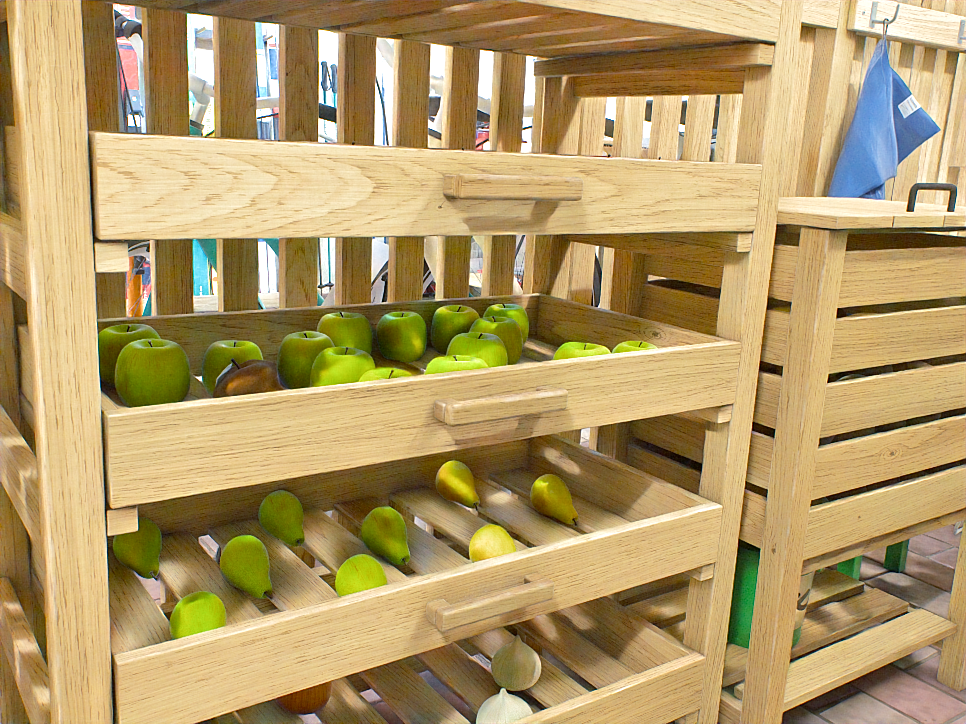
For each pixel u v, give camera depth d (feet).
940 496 4.640
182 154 2.256
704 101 5.245
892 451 4.295
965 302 4.950
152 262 3.740
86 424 2.277
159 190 2.244
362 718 3.728
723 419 3.673
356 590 3.142
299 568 3.494
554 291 4.601
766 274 3.626
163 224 2.266
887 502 4.367
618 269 4.625
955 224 4.061
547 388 3.039
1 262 2.516
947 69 6.507
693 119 5.241
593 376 3.197
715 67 3.546
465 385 2.892
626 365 3.277
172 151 2.242
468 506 4.154
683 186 3.248
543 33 3.535
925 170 6.656
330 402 2.633
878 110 5.640
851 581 5.599
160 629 3.023
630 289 4.585
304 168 2.440
